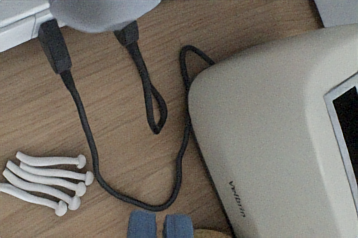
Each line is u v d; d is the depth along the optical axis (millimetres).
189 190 445
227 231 465
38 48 381
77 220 393
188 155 446
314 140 279
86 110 401
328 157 283
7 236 362
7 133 367
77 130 396
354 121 315
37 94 380
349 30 313
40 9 283
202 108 401
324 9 507
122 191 414
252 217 394
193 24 453
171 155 438
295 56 295
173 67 442
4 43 307
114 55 414
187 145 446
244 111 336
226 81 363
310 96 277
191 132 439
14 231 366
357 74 299
